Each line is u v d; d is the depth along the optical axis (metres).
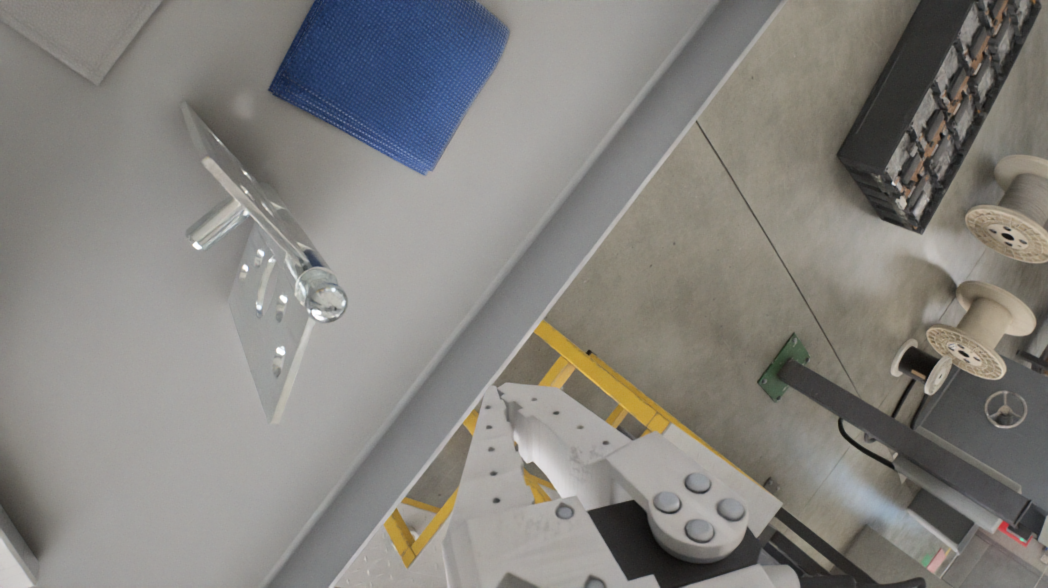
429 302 0.291
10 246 0.187
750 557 0.127
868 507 3.574
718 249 1.645
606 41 0.284
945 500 1.699
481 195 0.282
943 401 3.374
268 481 0.282
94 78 0.180
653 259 1.516
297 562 0.298
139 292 0.217
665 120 0.290
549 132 0.288
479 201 0.283
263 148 0.222
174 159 0.206
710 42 0.297
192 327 0.233
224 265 0.231
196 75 0.199
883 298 2.393
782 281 1.896
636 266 1.493
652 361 1.688
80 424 0.223
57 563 0.238
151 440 0.242
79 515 0.236
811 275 1.983
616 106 0.303
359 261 0.262
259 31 0.204
